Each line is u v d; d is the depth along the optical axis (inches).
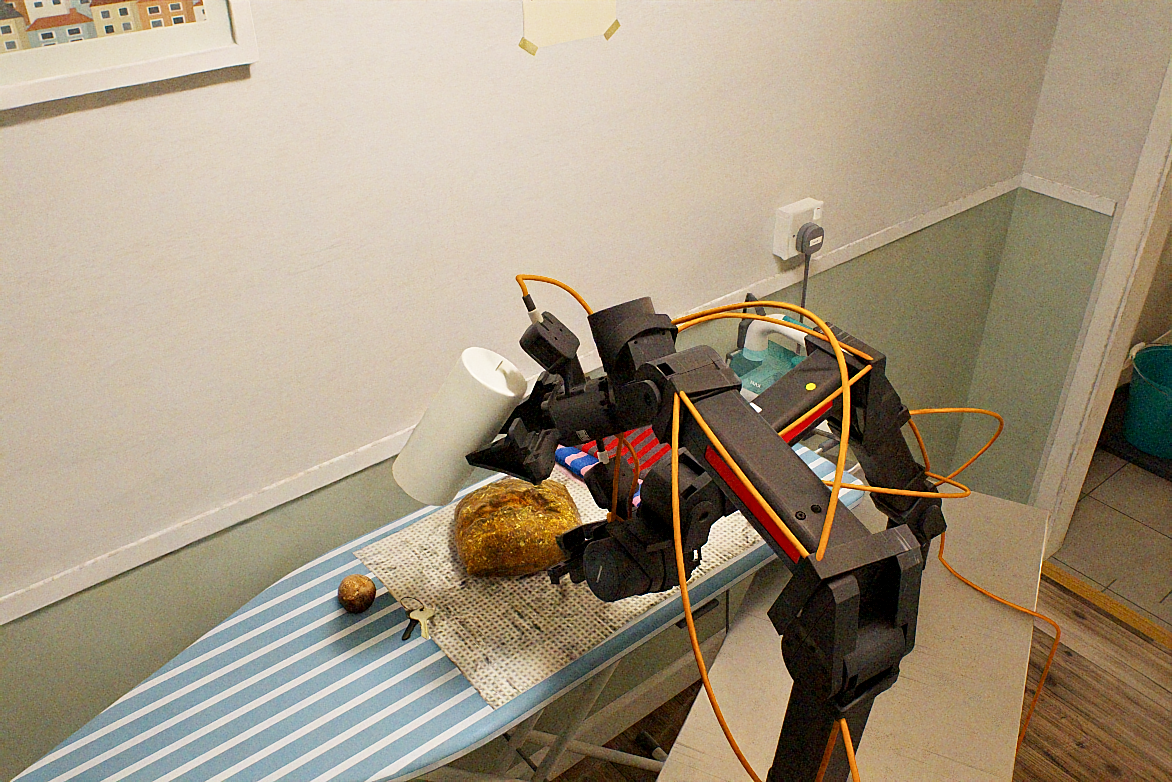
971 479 102.25
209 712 42.88
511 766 75.36
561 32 49.34
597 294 59.13
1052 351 89.75
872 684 30.00
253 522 50.41
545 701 43.76
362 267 48.02
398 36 44.01
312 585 49.40
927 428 96.13
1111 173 79.90
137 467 45.01
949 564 53.30
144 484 45.60
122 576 46.92
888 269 78.84
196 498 47.69
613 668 57.04
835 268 73.98
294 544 52.72
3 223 37.14
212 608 51.10
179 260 42.10
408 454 38.59
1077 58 78.81
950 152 77.23
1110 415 120.81
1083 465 94.08
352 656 45.51
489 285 53.56
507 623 47.12
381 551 51.38
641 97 54.61
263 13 39.88
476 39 46.56
